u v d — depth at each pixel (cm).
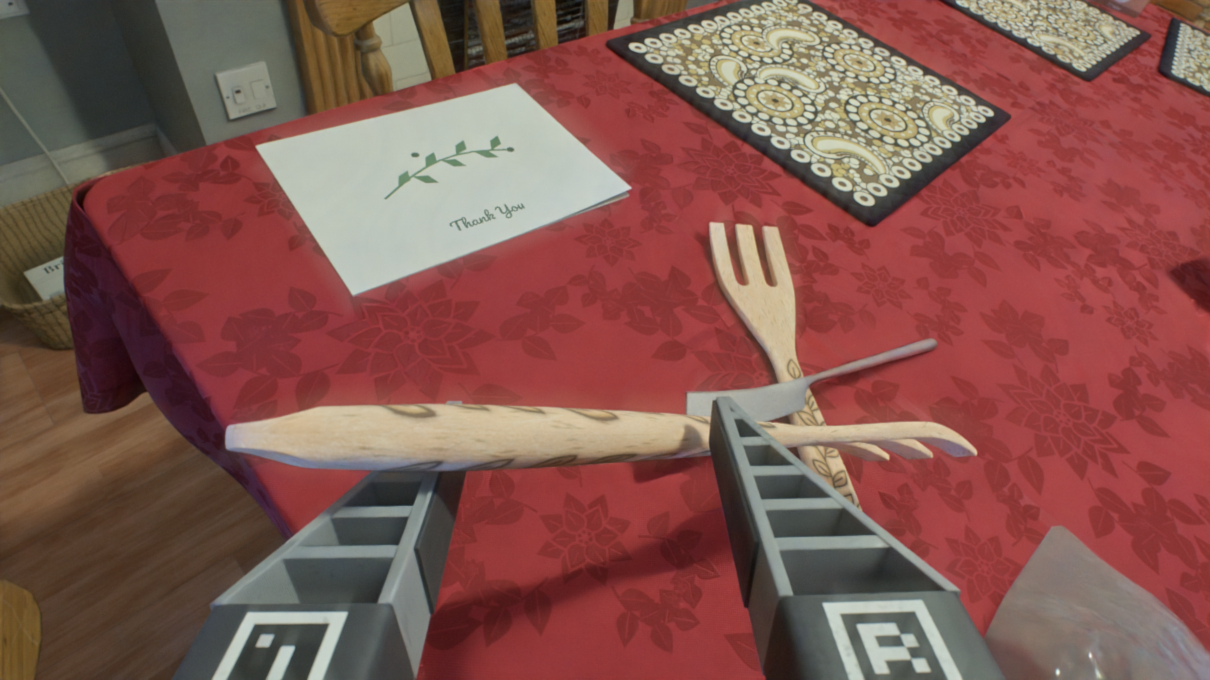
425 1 59.0
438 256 40.1
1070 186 60.9
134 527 96.1
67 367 110.1
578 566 29.7
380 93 58.4
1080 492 37.8
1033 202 57.7
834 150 56.1
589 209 45.6
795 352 40.7
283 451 11.2
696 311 41.3
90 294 42.6
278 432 11.1
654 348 38.8
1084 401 42.7
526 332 37.8
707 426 18.6
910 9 82.5
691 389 37.3
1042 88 74.5
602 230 44.6
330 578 12.6
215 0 96.9
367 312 36.6
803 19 72.9
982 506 35.9
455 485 15.8
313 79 112.6
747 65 63.1
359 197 42.1
